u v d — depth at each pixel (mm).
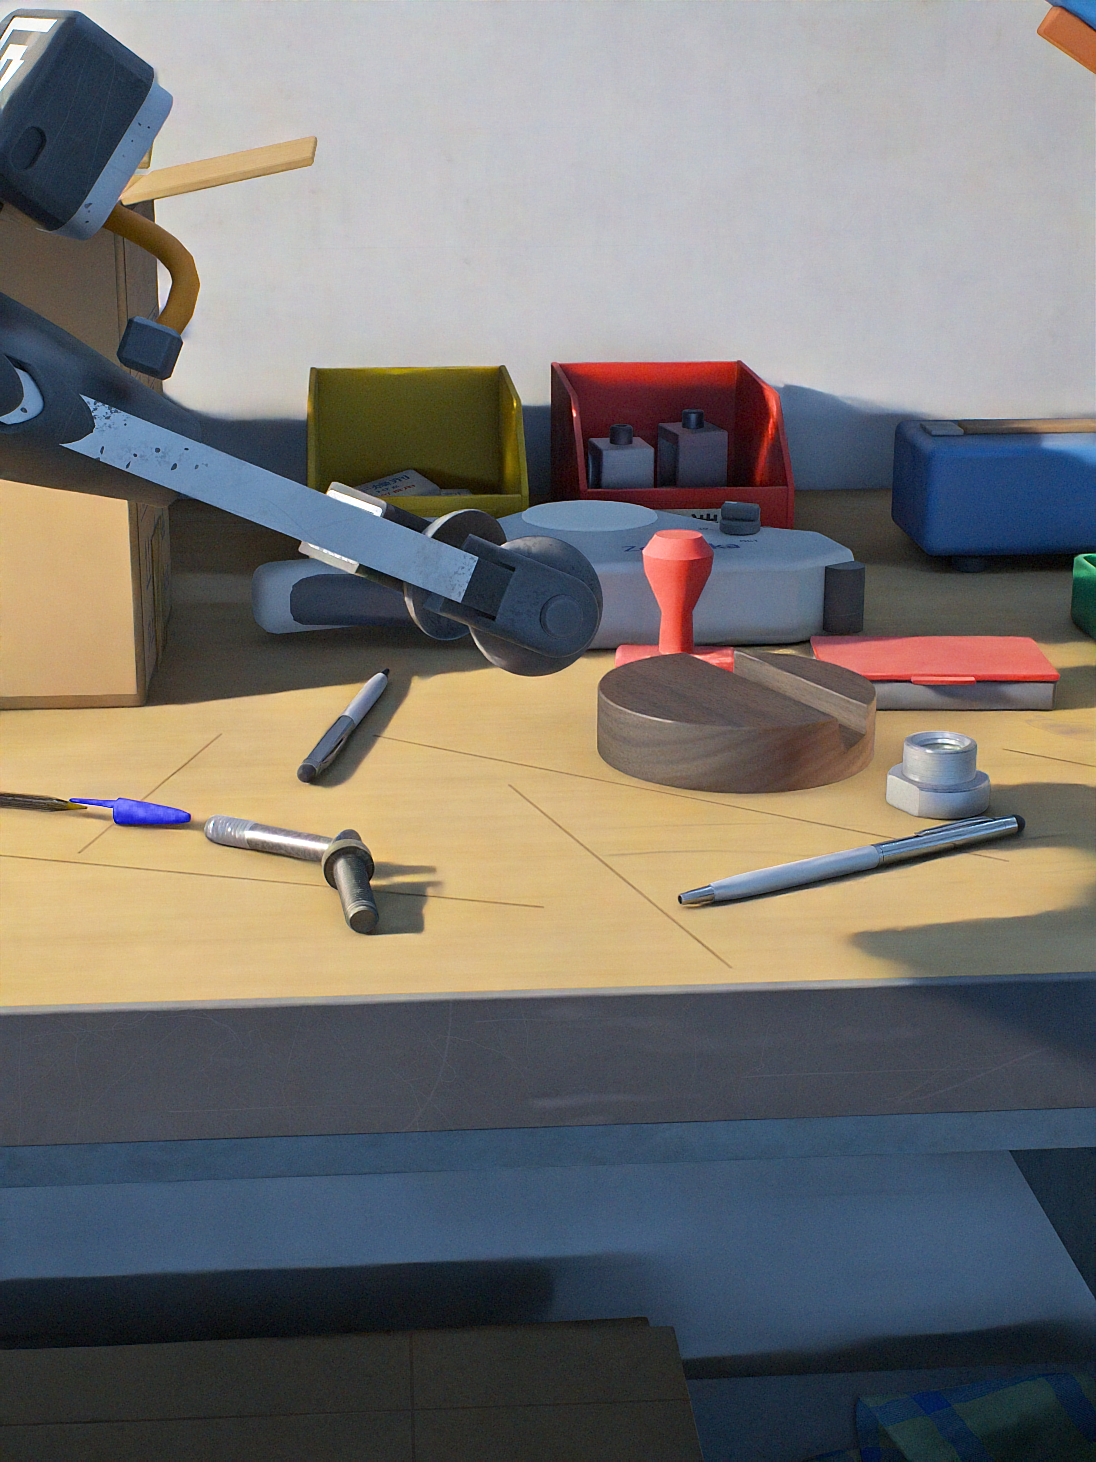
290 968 660
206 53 1226
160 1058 637
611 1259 1455
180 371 1273
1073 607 1026
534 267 1273
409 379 1254
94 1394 1268
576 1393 1270
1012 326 1305
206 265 1258
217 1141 702
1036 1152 1216
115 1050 635
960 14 1253
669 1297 1467
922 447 1119
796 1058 653
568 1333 1327
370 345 1278
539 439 1301
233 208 1250
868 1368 1494
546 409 1296
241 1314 1445
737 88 1254
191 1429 1237
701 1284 1466
